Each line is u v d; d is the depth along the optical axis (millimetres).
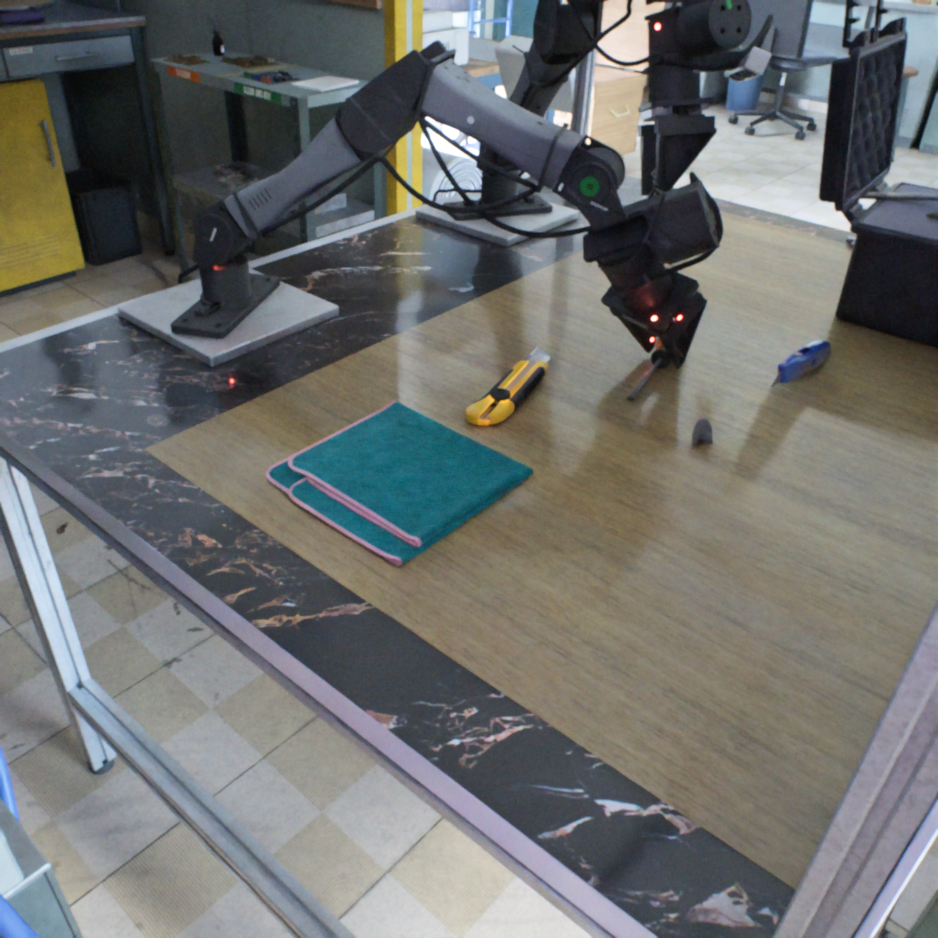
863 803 352
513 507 831
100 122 3378
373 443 903
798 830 555
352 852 1329
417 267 1334
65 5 3025
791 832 553
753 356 1118
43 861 423
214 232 1057
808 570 769
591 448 923
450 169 2757
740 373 1077
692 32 944
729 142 5147
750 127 5286
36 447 890
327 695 654
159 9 2818
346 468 863
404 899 1270
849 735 619
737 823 558
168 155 2644
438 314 1193
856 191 1193
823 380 1070
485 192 1494
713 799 572
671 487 868
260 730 1512
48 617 1214
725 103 6091
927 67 4896
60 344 1082
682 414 989
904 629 711
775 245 1472
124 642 1672
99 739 1396
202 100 2867
